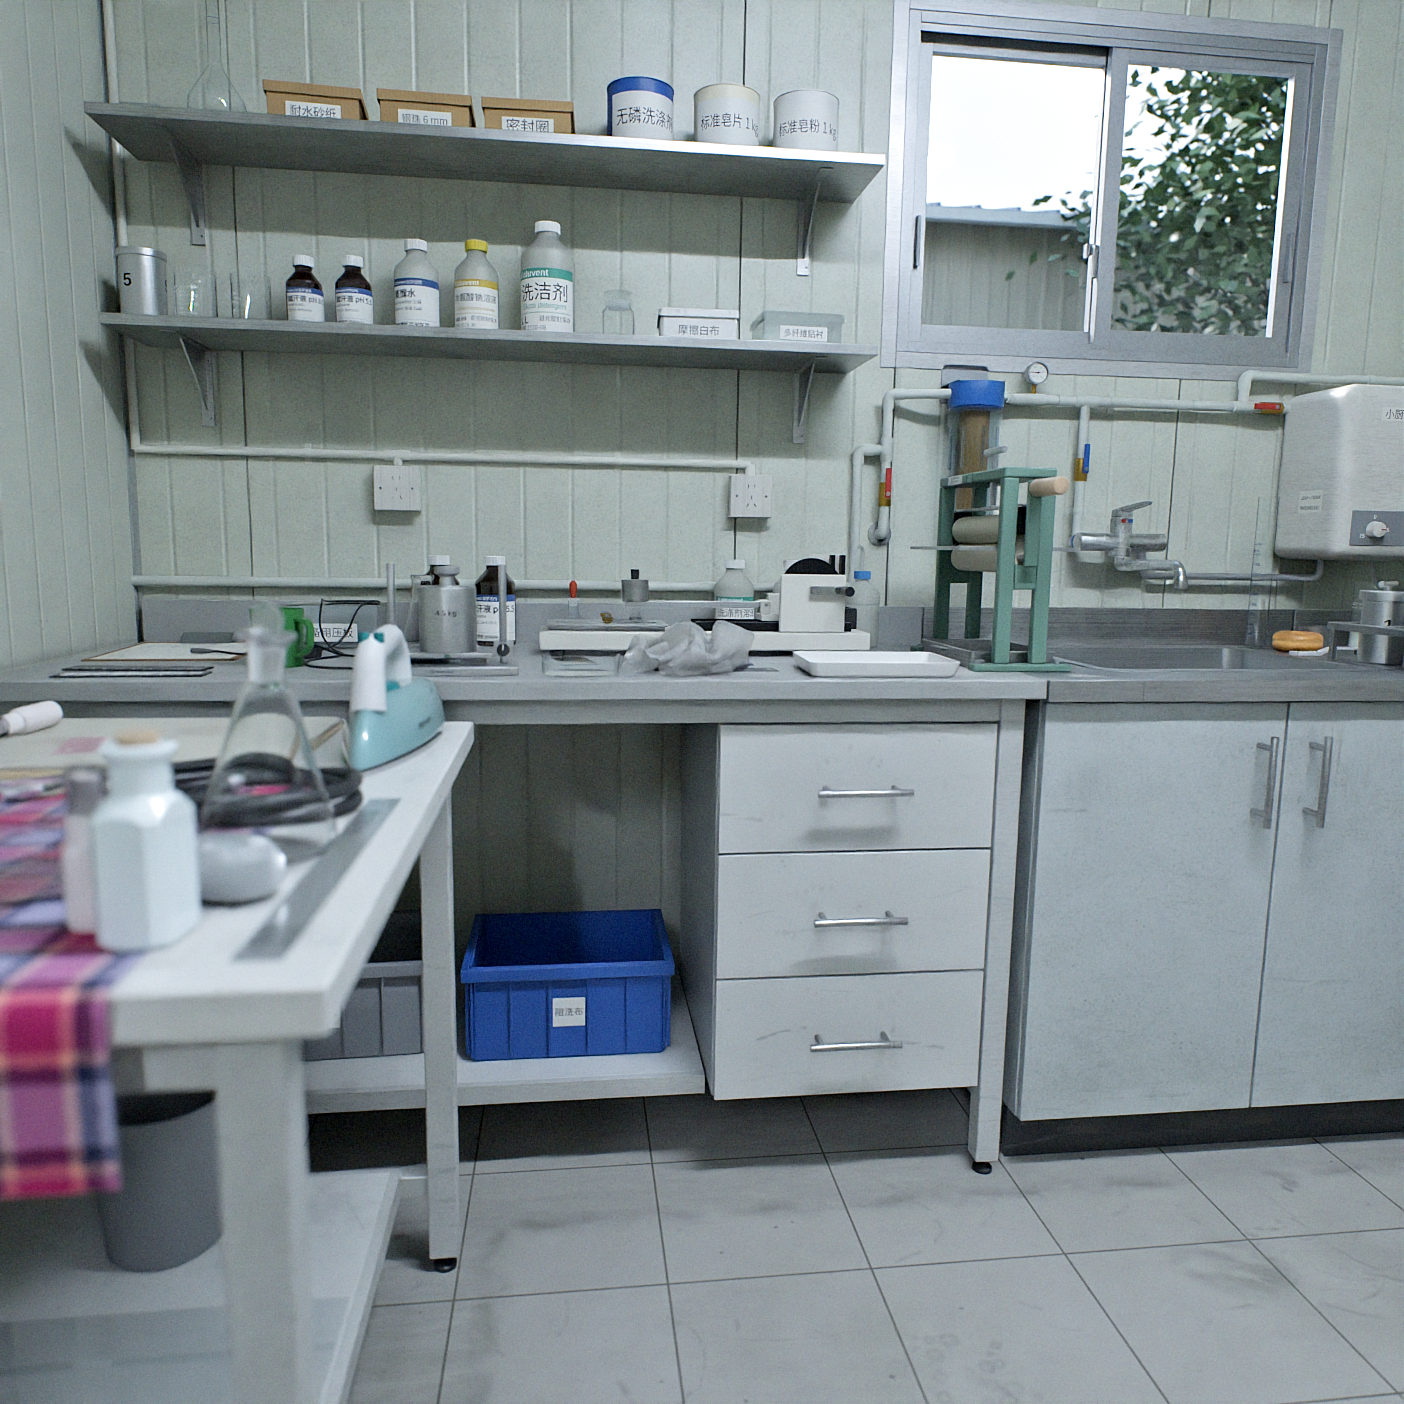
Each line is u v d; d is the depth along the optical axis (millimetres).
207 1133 1281
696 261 2087
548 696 1536
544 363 2078
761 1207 1686
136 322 1773
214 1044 603
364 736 1112
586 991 1805
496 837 2205
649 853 2253
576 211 2045
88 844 644
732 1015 1681
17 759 1093
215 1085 606
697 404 2128
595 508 2132
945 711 1655
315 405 2035
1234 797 1727
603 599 2161
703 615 2157
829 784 1646
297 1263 636
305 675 1545
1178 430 2268
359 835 881
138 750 613
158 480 2018
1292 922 1775
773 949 1674
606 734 2203
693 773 1952
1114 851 1713
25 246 1629
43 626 1681
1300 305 2260
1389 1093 1851
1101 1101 1778
